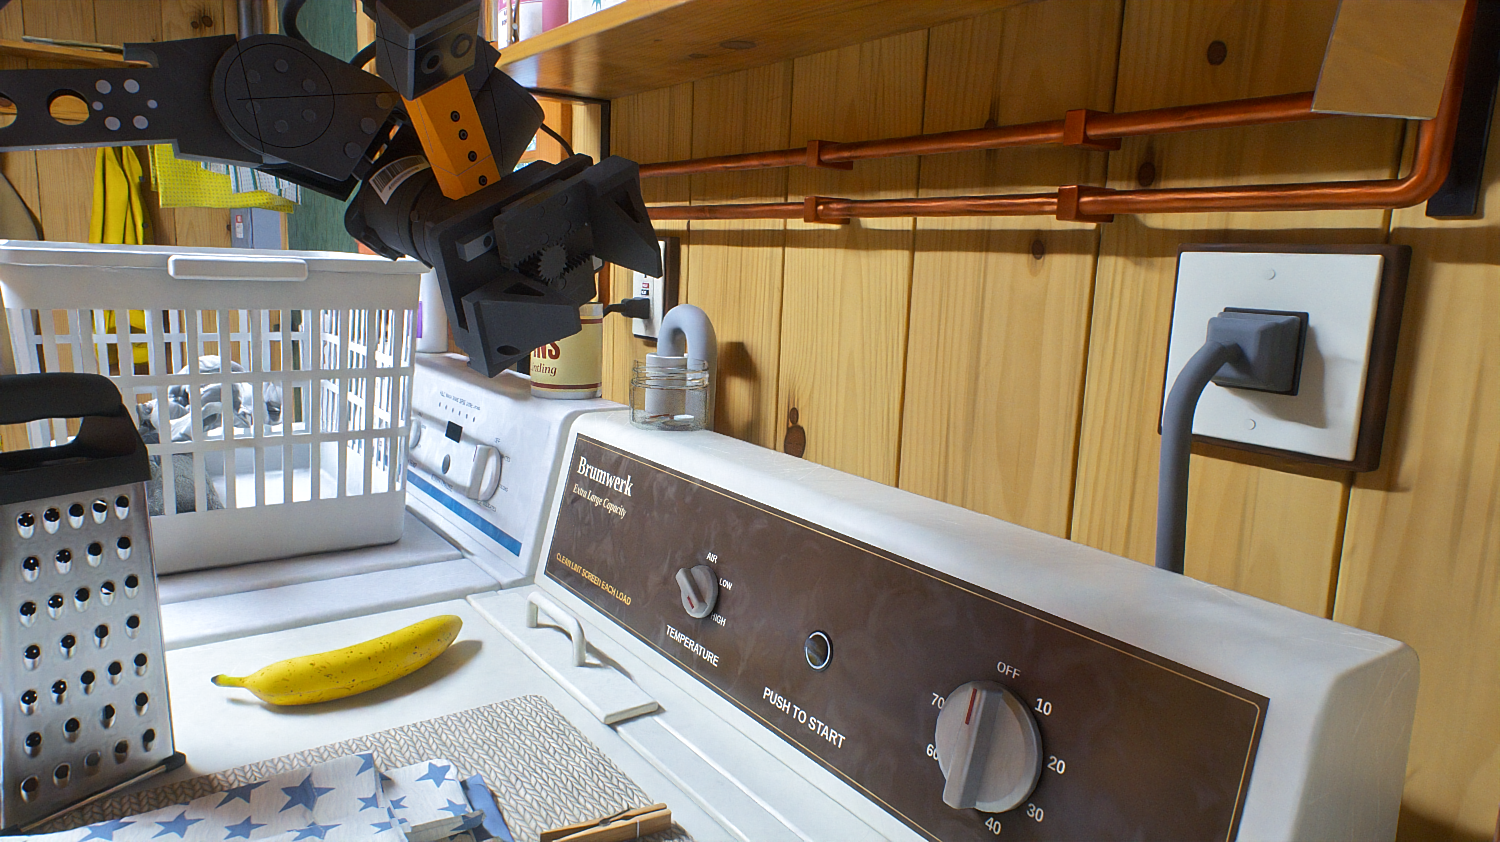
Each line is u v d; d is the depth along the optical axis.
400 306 0.981
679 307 1.062
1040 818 0.476
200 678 0.720
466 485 1.113
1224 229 0.632
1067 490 0.742
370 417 0.989
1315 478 0.597
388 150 0.545
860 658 0.587
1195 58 0.641
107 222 3.152
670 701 0.708
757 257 1.045
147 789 0.576
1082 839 0.457
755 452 0.786
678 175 1.163
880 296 0.894
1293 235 0.598
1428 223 0.541
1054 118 0.731
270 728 0.650
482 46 0.526
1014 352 0.774
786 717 0.629
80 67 3.193
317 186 0.550
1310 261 0.572
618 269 1.300
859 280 0.916
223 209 3.481
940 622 0.544
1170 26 0.654
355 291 0.954
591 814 0.559
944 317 0.832
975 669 0.520
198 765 0.603
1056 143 0.731
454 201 0.489
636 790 0.585
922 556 0.564
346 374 0.966
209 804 0.524
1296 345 0.577
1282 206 0.564
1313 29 0.583
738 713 0.667
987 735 0.493
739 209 0.994
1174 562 0.570
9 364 3.058
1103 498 0.717
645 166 1.144
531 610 0.811
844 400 0.944
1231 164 0.626
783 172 0.999
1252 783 0.405
